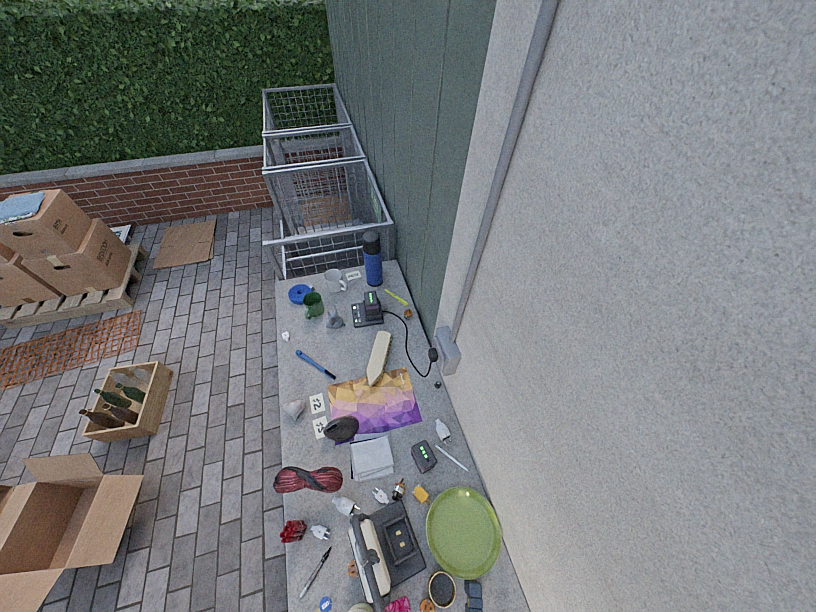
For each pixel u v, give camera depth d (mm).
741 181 205
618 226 301
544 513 573
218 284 2408
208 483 1586
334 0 1704
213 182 2704
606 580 435
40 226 1768
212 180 2689
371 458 930
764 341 210
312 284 1366
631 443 341
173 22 1994
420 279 1139
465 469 922
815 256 179
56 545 1409
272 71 2333
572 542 500
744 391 228
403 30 768
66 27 1878
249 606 1310
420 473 920
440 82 633
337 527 836
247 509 1521
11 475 1589
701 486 274
